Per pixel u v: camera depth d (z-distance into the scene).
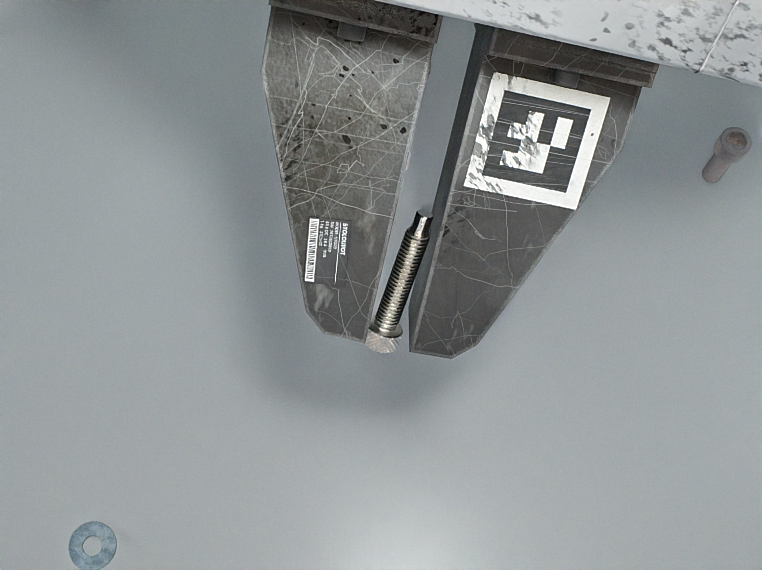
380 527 0.528
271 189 0.590
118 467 0.538
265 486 0.535
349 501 0.532
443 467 0.538
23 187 0.592
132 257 0.577
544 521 0.528
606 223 0.582
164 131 0.603
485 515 0.529
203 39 0.624
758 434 0.542
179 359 0.558
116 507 0.532
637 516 0.529
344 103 0.206
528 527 0.527
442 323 0.226
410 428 0.544
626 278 0.571
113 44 0.623
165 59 0.619
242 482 0.536
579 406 0.548
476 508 0.531
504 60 0.202
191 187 0.591
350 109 0.207
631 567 0.520
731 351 0.557
